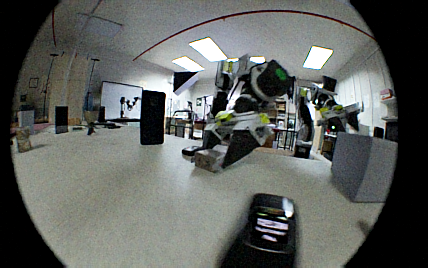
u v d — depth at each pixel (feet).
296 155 1.594
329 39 3.156
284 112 13.550
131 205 0.310
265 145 7.962
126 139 1.257
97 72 7.187
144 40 7.498
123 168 0.564
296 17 3.193
